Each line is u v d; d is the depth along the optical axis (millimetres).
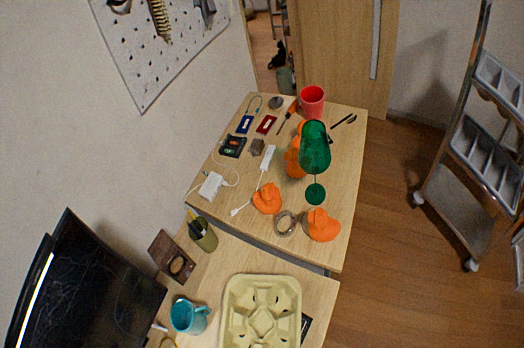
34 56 228
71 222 227
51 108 298
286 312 500
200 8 654
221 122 939
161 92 614
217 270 618
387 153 1574
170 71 608
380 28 1282
